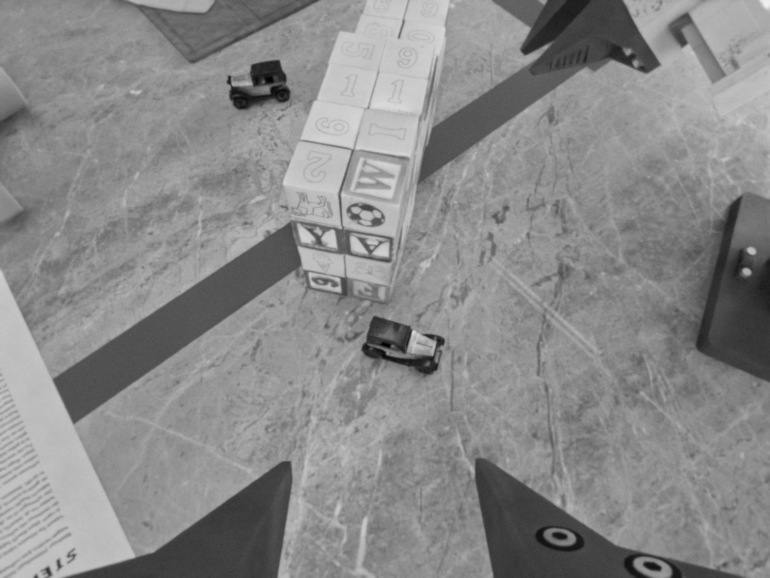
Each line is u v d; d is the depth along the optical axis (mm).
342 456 320
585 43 284
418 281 376
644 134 441
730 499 311
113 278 374
